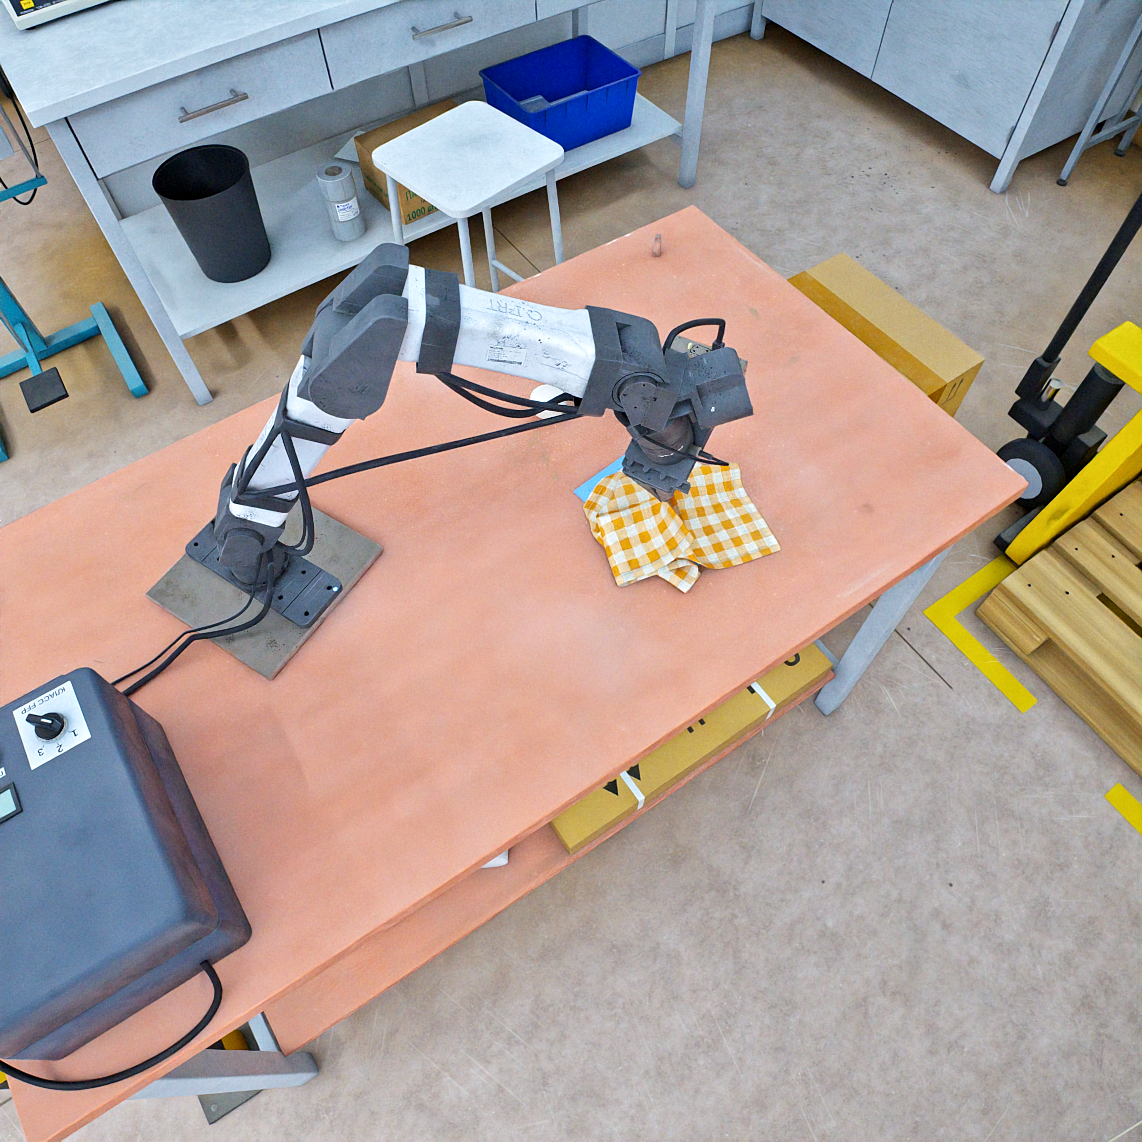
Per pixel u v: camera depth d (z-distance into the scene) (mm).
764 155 2757
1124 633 1653
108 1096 705
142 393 2217
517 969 1482
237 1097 1370
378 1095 1379
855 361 1153
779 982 1464
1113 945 1479
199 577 971
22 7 1588
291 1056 1305
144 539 1014
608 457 1069
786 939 1501
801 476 1050
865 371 1143
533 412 794
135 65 1526
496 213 2607
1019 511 1987
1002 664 1779
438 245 2529
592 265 1265
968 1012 1430
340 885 800
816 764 1672
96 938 630
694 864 1574
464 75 2692
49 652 935
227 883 783
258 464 757
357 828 829
